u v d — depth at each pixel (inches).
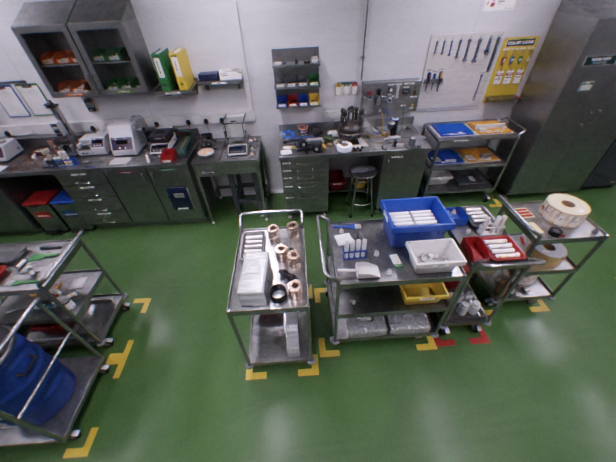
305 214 142.42
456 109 133.59
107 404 82.56
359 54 116.52
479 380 83.17
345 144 118.36
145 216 134.27
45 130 128.49
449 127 127.82
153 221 136.50
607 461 68.80
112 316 95.95
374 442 73.42
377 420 76.93
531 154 126.21
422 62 119.67
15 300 86.39
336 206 146.13
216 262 121.28
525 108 125.96
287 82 121.52
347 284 68.44
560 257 85.04
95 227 140.52
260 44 112.46
